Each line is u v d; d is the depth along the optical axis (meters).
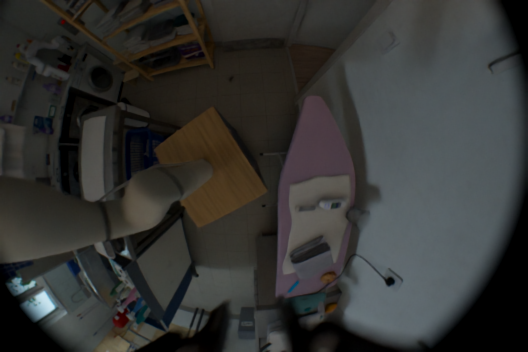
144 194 0.135
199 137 0.471
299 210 0.373
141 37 0.803
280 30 1.140
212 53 1.327
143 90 1.456
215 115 0.481
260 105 1.350
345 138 0.571
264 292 0.426
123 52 1.040
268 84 1.383
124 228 0.105
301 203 0.383
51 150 0.458
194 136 0.473
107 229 0.081
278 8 0.855
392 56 0.234
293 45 1.463
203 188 0.443
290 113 1.325
